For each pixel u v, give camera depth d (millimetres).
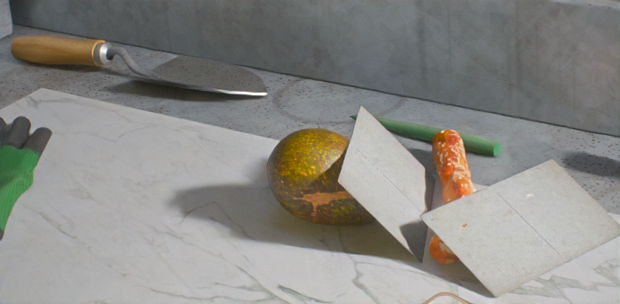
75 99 1353
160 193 1147
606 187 1096
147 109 1318
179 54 1447
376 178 1043
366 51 1301
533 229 1010
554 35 1176
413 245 1016
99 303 990
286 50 1357
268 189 1139
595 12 1143
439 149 1134
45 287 1016
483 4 1205
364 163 1044
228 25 1389
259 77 1348
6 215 1116
